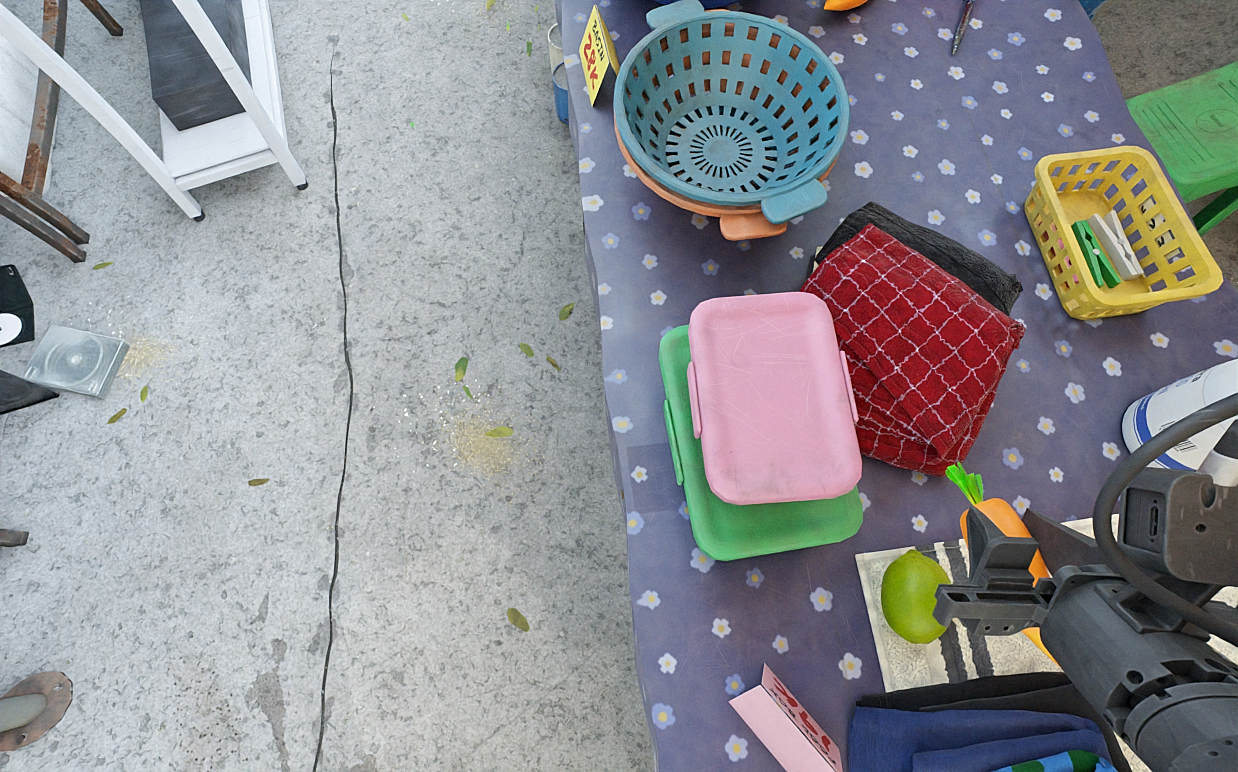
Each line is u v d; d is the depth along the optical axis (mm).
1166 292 601
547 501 1370
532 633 1281
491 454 1406
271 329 1516
